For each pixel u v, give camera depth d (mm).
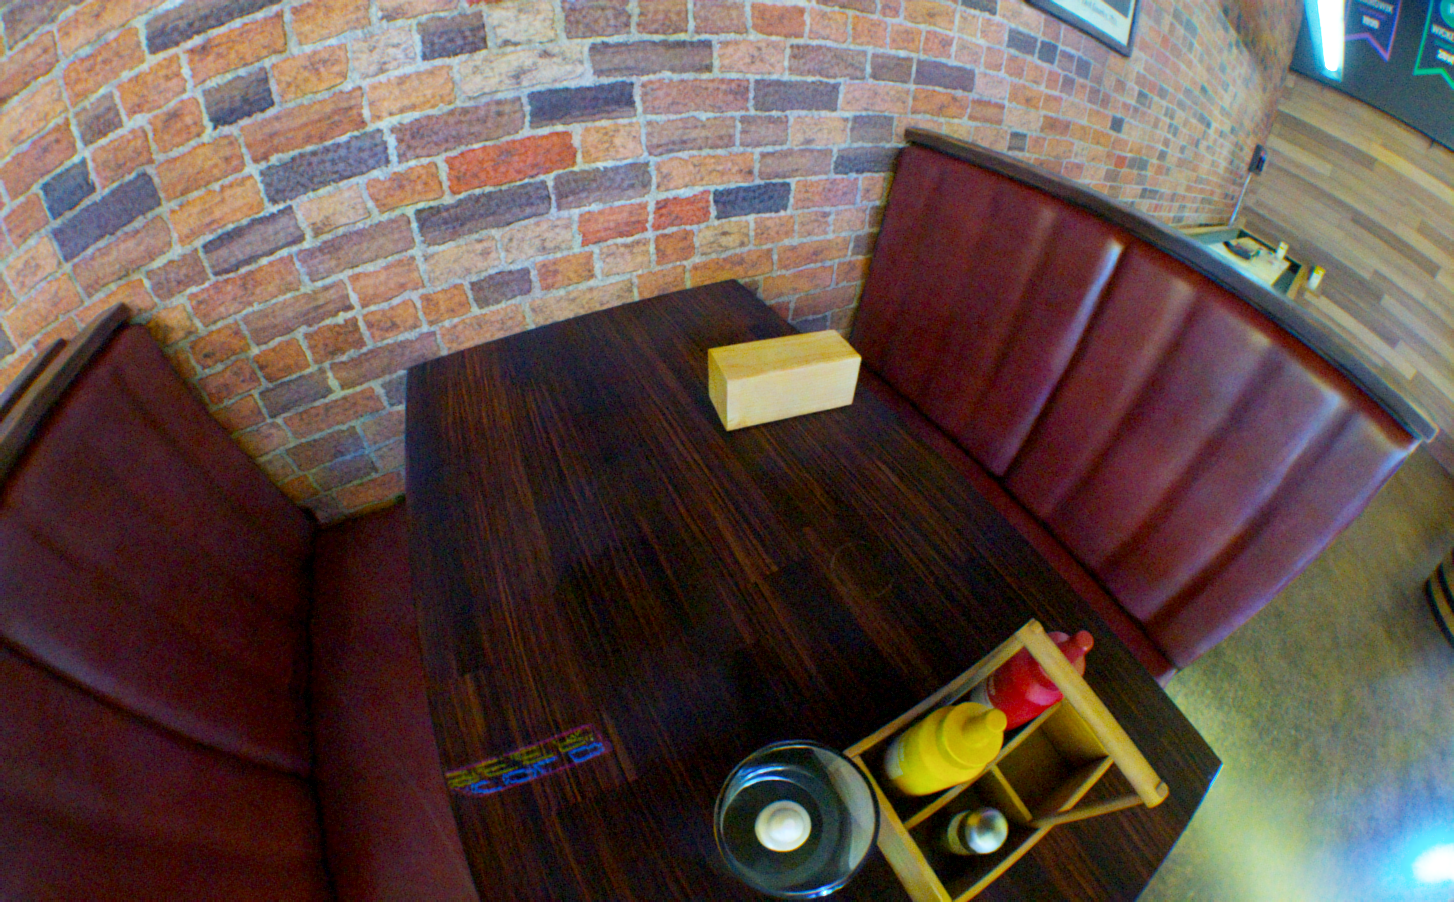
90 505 309
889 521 581
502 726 397
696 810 350
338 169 567
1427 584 834
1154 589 668
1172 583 636
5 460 200
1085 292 712
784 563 540
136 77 290
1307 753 668
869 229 1155
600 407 739
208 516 542
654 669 450
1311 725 725
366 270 690
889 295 1158
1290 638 971
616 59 665
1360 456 320
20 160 210
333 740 586
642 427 706
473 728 392
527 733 395
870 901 283
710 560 544
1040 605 481
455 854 494
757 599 508
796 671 447
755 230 1015
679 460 658
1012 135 1147
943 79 938
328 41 439
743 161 894
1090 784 277
